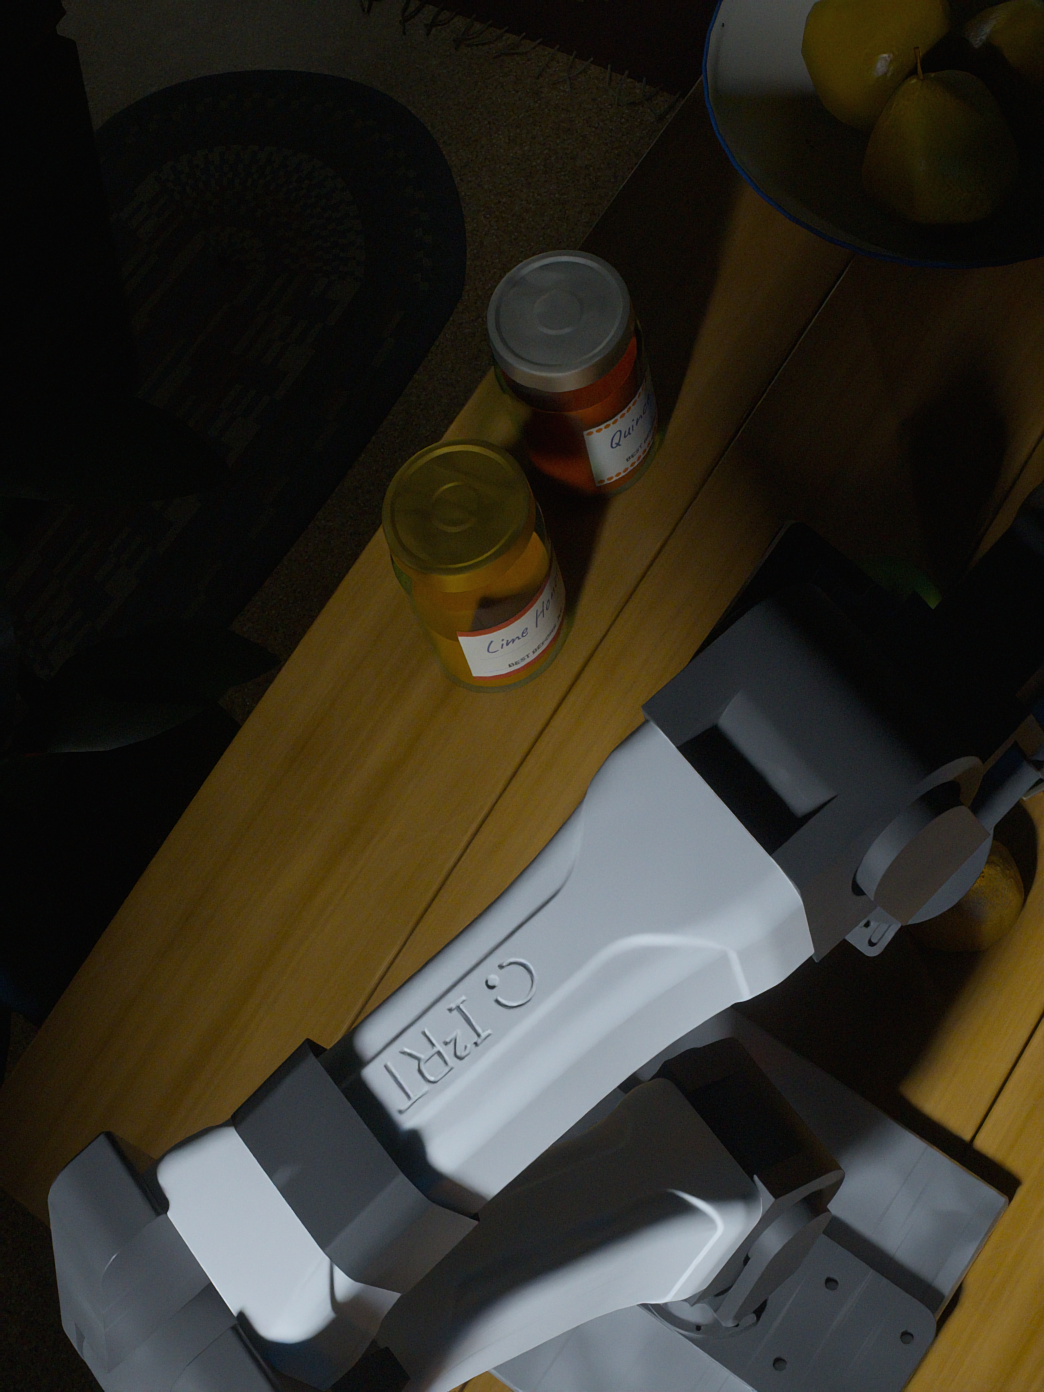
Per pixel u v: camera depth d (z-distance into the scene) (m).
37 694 1.422
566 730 1.015
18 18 2.180
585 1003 0.531
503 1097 0.531
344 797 1.029
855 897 0.555
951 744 0.532
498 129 2.078
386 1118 0.534
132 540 2.006
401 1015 0.543
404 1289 0.567
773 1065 0.930
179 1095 0.999
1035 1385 0.875
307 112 2.134
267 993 1.005
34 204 2.174
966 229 0.998
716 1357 0.886
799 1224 0.773
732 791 0.552
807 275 1.067
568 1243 0.690
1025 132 1.029
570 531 1.048
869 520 1.016
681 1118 0.759
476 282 2.021
